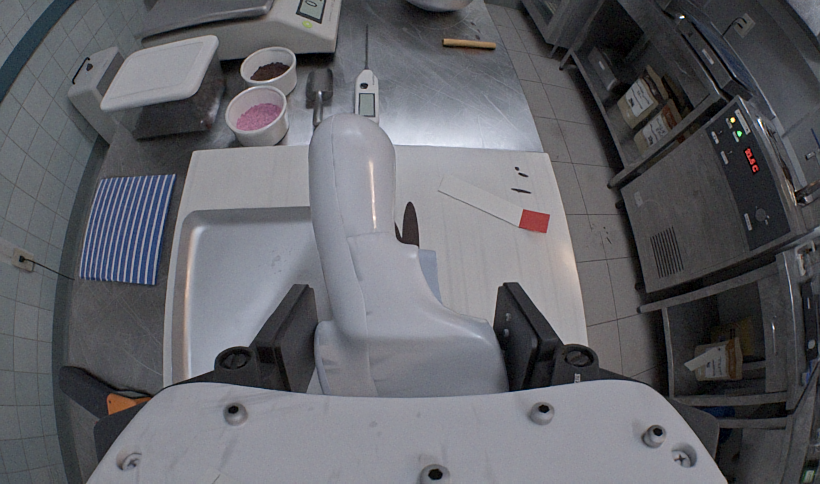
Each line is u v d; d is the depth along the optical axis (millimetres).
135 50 1340
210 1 337
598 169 1539
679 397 880
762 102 744
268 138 360
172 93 290
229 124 335
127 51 1264
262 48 406
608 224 1413
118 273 285
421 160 360
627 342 1191
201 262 285
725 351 809
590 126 1661
